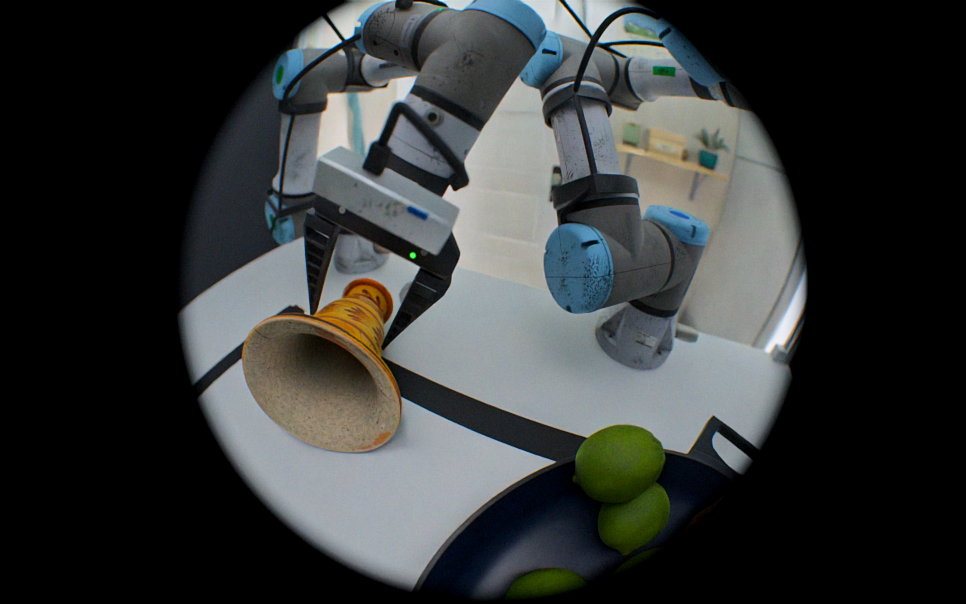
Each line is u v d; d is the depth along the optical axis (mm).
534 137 1097
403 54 152
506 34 125
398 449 237
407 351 356
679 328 337
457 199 1396
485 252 1499
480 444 251
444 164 174
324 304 429
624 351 339
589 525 170
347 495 185
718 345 374
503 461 236
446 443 249
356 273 518
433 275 238
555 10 750
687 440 237
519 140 1128
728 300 744
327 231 208
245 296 426
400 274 527
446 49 132
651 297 306
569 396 305
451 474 221
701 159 753
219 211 419
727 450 210
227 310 381
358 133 1326
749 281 621
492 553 150
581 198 226
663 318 312
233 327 347
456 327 404
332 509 168
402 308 253
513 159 1183
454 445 248
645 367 336
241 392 249
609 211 224
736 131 701
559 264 261
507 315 434
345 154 137
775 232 485
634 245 228
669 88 206
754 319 557
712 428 194
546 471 185
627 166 996
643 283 242
